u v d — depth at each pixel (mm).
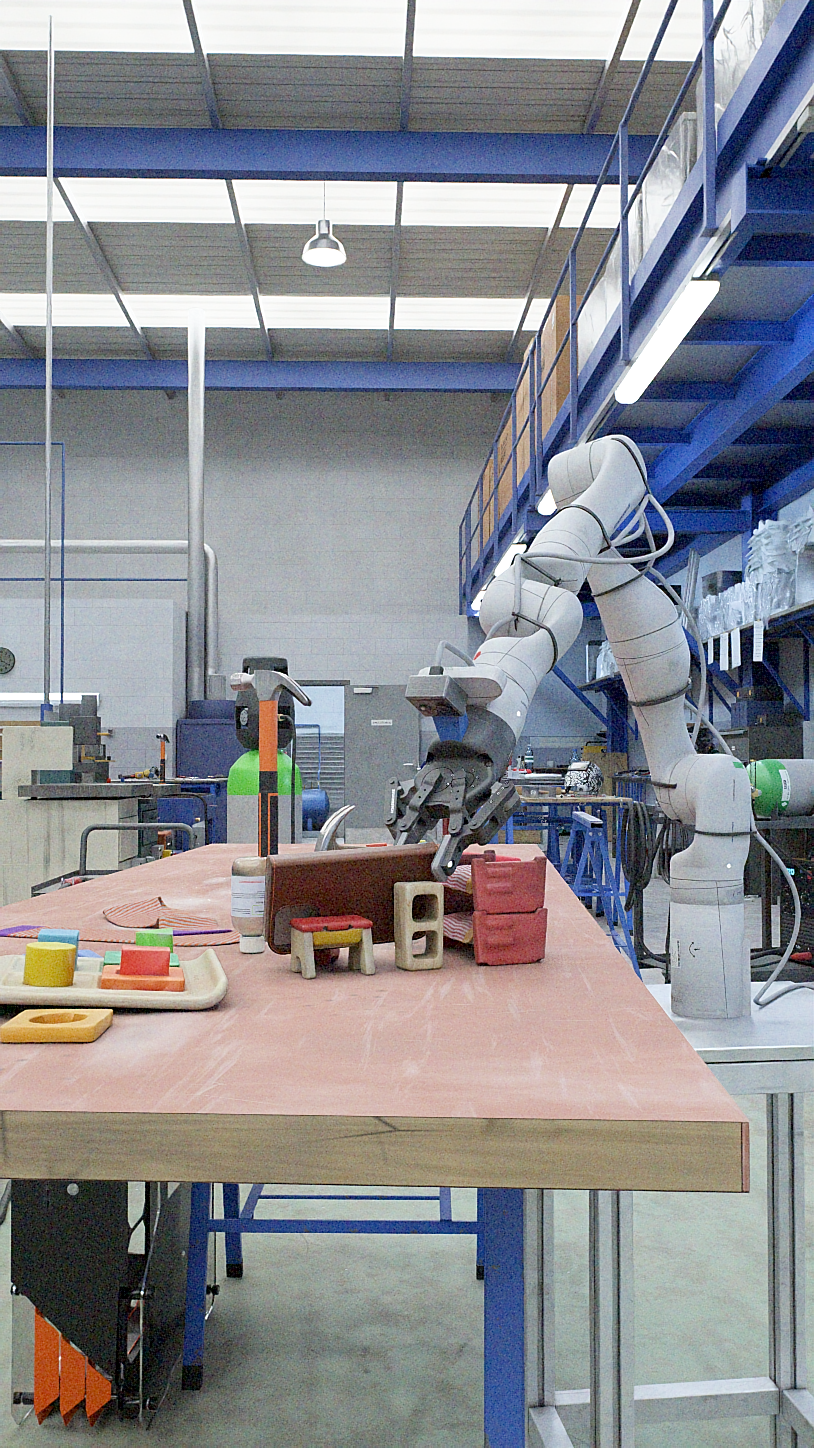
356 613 18178
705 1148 604
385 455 18256
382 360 16869
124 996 863
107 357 16727
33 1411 1943
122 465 18129
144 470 18137
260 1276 2454
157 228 12710
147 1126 621
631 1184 606
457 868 1146
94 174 10511
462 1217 2772
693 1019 1524
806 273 6272
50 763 6757
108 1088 667
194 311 14850
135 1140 621
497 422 18322
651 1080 682
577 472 1469
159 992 882
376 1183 613
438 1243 2622
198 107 10374
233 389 16531
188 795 8971
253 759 3696
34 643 13746
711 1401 1723
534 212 12312
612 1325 1348
